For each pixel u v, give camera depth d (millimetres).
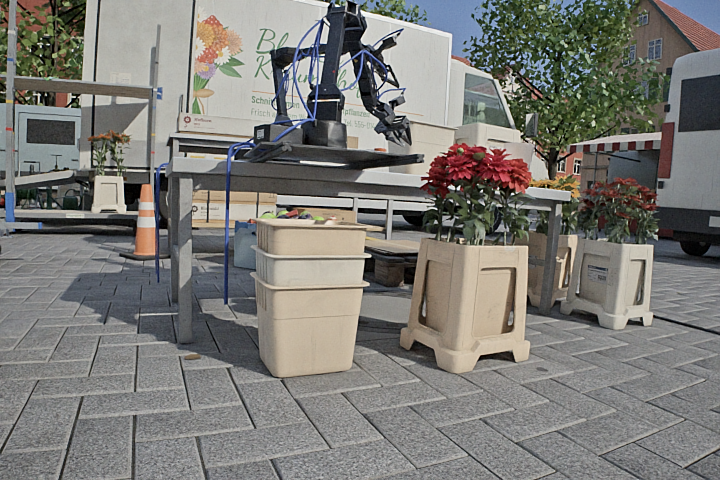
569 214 2030
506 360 1289
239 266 2655
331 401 973
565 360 1304
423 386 1082
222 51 4710
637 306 1724
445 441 822
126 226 4985
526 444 816
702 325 1779
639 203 1644
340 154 1145
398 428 867
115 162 4335
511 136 1947
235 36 4739
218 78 4743
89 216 3757
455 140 2004
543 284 1871
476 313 1232
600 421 910
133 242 3549
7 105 2334
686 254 5774
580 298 1835
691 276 3431
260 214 3198
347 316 1114
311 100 1231
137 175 4553
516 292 1260
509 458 768
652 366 1261
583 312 1950
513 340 1252
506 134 1933
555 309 1988
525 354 1287
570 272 2074
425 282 1381
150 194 2766
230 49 4741
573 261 1885
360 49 1340
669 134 4961
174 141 2704
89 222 5319
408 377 1134
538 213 7095
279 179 1334
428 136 1803
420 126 1776
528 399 1022
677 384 1117
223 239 4133
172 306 1684
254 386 1024
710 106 4520
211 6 4579
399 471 724
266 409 915
